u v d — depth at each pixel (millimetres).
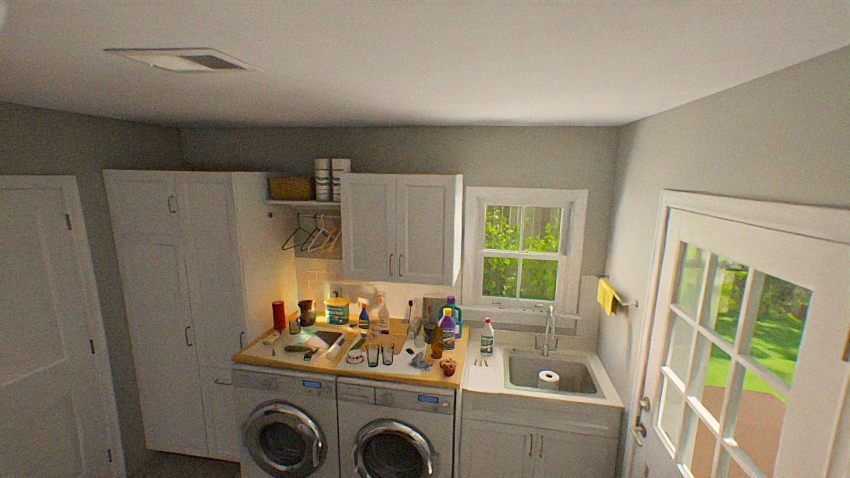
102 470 2478
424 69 1064
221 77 1195
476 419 2232
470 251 2654
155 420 2698
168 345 2541
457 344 2460
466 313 2750
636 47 846
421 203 2201
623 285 2147
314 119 2251
